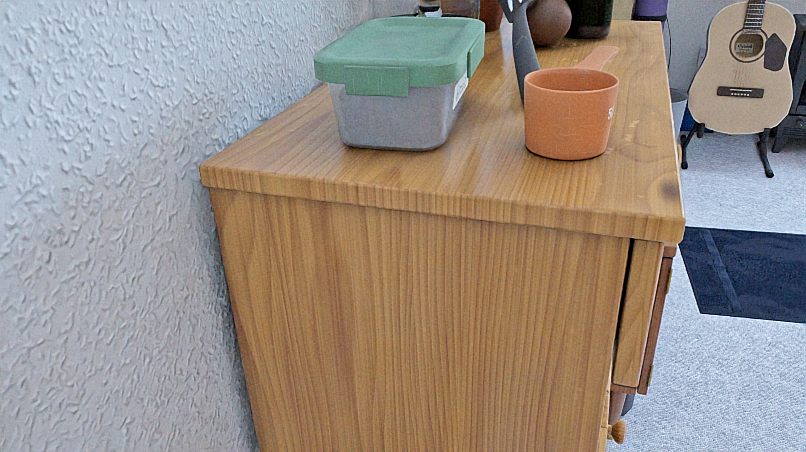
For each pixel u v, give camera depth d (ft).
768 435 4.290
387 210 1.423
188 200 1.600
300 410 1.834
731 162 8.351
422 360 1.596
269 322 1.708
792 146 8.764
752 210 7.147
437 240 1.417
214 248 1.735
